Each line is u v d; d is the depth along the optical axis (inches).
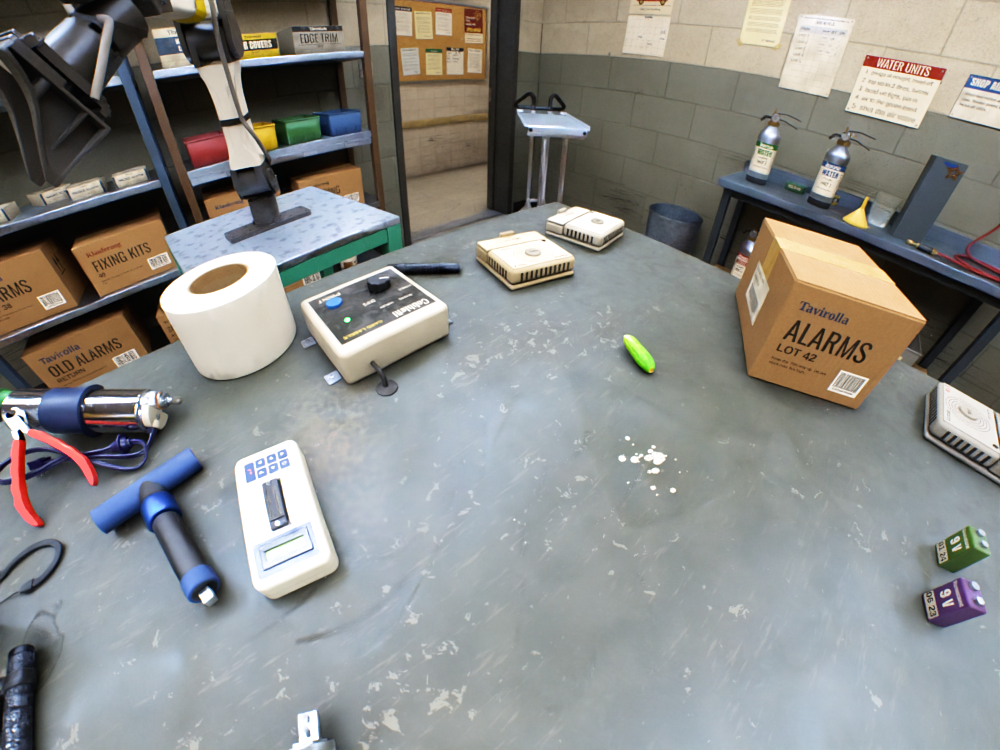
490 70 100.53
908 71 45.71
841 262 16.57
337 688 7.96
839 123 57.43
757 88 65.20
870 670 8.02
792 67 58.45
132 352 53.53
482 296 22.73
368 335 16.37
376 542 11.34
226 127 22.12
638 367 18.45
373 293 19.01
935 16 39.86
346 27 62.46
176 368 16.83
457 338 19.60
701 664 8.68
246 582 9.74
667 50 74.15
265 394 15.93
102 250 43.79
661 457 14.39
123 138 46.85
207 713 6.97
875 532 11.39
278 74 59.21
